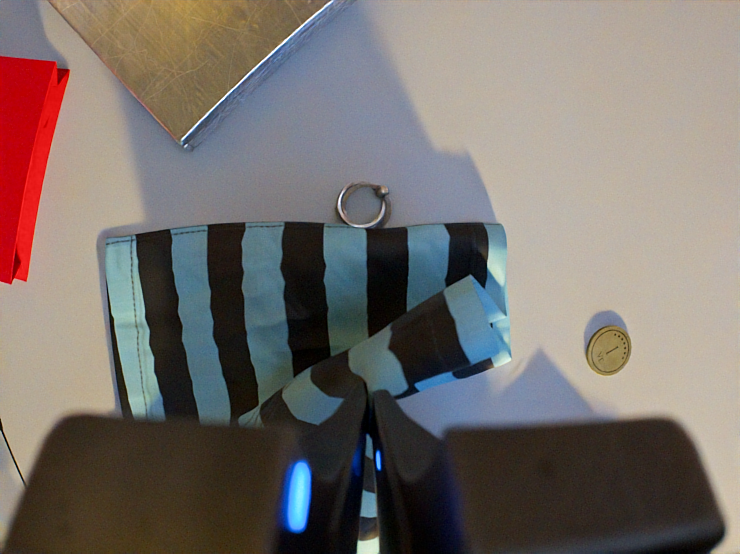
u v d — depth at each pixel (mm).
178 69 198
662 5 211
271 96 215
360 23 212
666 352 233
